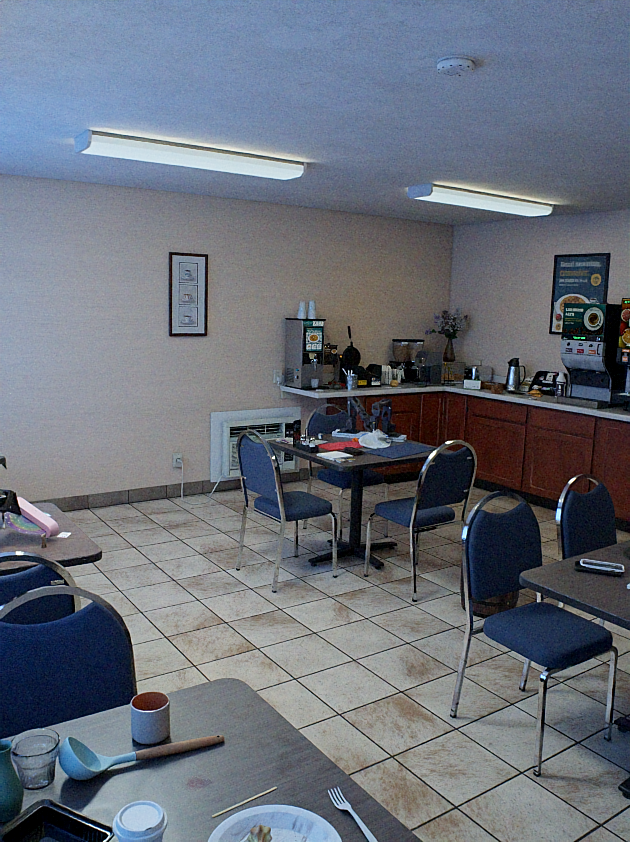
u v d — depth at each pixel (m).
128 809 1.112
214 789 1.310
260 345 6.317
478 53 2.371
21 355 5.195
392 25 2.158
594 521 3.205
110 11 2.092
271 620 3.753
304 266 6.451
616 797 2.400
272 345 6.386
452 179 4.769
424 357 6.969
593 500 3.209
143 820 1.089
